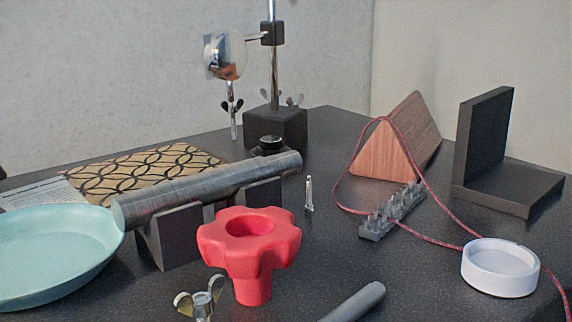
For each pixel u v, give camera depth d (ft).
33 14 2.066
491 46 2.645
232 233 1.169
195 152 2.120
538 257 1.332
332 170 1.930
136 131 2.486
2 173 1.653
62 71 2.196
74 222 1.493
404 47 3.106
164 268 1.295
